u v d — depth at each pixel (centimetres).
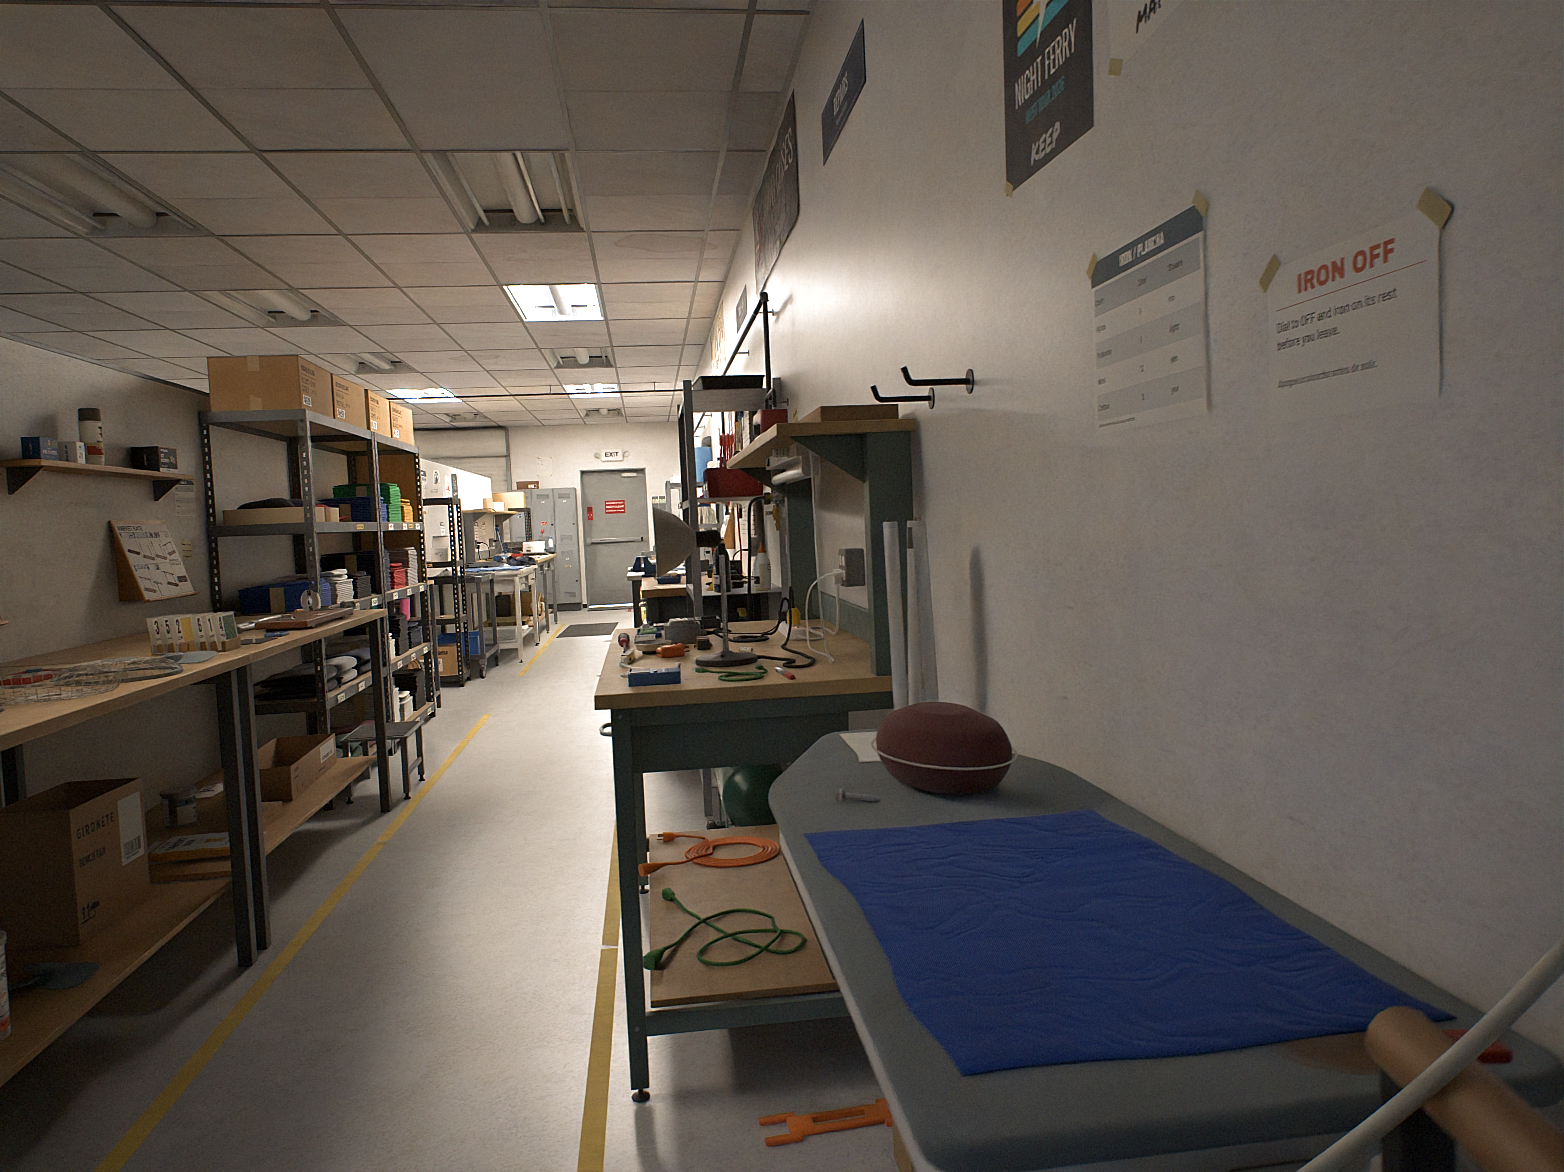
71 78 348.9
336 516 523.3
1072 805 123.9
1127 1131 59.8
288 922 346.1
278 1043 263.2
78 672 258.5
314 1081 244.0
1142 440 126.0
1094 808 122.2
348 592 544.2
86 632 369.2
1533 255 70.0
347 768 455.7
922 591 191.7
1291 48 94.1
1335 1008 71.9
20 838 263.1
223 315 724.1
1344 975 76.8
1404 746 84.4
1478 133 73.9
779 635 316.6
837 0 289.6
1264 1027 69.8
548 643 1147.8
